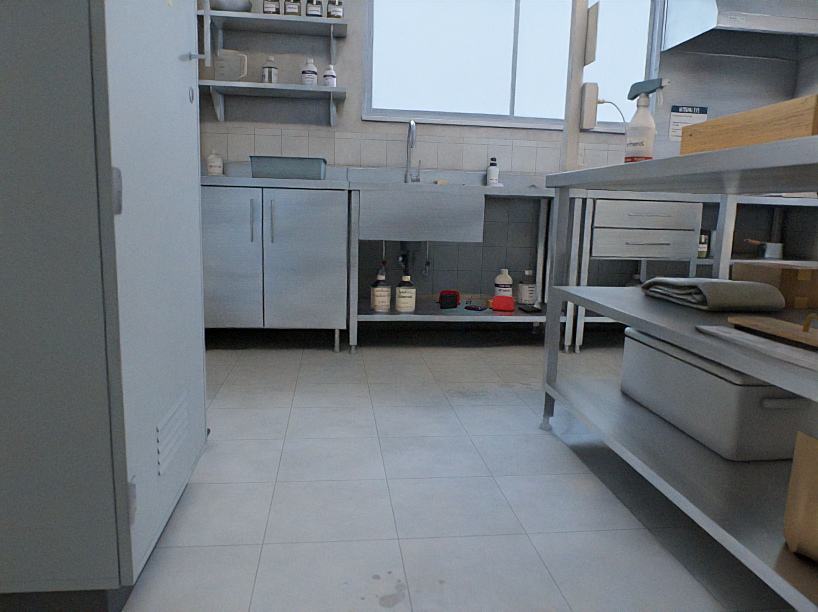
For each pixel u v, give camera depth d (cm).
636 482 164.5
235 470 164.7
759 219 377.1
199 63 322.5
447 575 120.1
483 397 236.1
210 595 111.6
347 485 157.9
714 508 116.0
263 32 323.8
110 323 90.3
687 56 353.5
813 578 93.8
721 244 199.3
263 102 329.8
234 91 316.8
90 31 83.6
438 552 128.1
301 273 288.5
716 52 354.2
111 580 96.9
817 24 308.5
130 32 94.0
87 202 86.8
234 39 322.6
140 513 101.5
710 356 112.5
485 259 359.7
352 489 155.7
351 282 294.6
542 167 354.6
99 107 85.2
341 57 330.8
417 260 354.8
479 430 200.4
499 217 356.5
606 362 297.8
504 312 318.3
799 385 90.7
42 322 88.9
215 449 178.3
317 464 170.2
